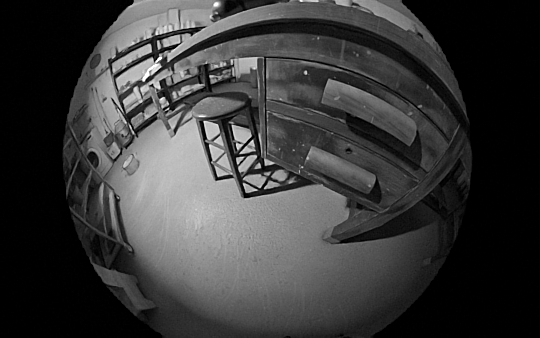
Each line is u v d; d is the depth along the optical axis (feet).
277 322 0.816
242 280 1.518
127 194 2.401
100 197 1.091
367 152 0.621
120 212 1.855
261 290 1.383
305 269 1.650
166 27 2.666
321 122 0.710
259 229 2.267
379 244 1.641
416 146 0.349
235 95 1.883
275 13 0.322
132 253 1.138
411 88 0.232
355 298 0.888
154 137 4.698
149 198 2.498
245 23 0.418
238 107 1.550
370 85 0.394
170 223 2.144
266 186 2.975
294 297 1.243
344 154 0.743
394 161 0.512
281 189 2.913
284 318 0.887
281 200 2.717
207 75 4.679
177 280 1.226
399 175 0.519
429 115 0.204
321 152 0.812
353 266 1.484
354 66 0.387
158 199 2.531
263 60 0.623
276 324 0.776
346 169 0.725
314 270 1.611
